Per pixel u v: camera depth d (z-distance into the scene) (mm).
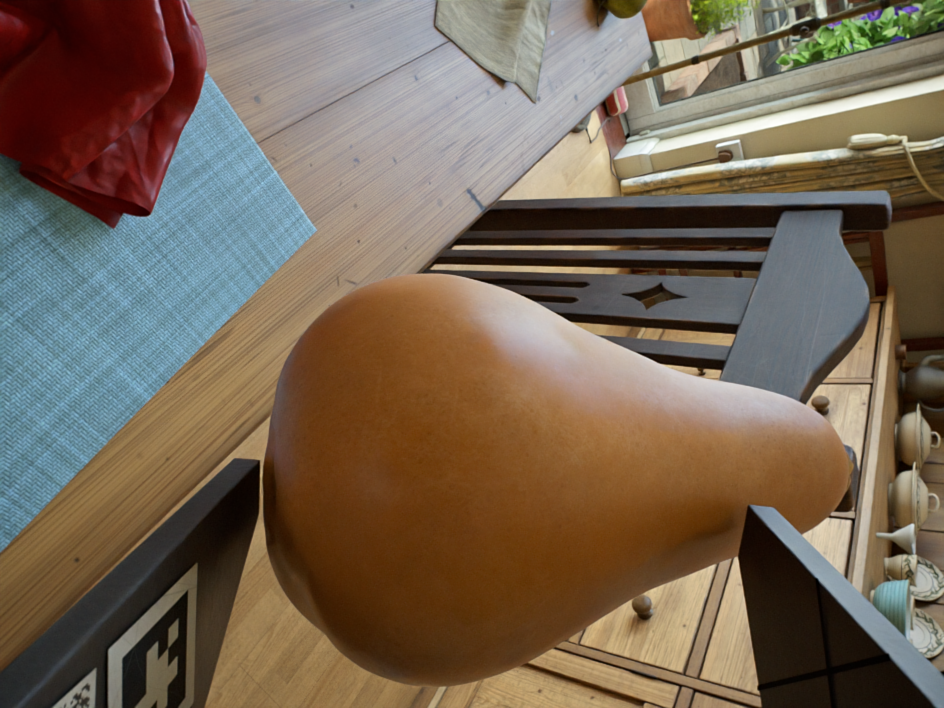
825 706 80
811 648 85
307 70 486
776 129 2256
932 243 2220
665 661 1452
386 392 81
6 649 324
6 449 326
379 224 542
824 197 657
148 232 387
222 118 428
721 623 1473
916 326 2424
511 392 83
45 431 340
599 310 615
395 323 87
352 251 518
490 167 670
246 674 1260
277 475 91
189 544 83
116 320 371
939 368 2197
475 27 653
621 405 95
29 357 335
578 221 806
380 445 79
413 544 77
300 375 90
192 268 409
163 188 395
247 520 105
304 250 480
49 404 342
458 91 631
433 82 601
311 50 489
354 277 519
